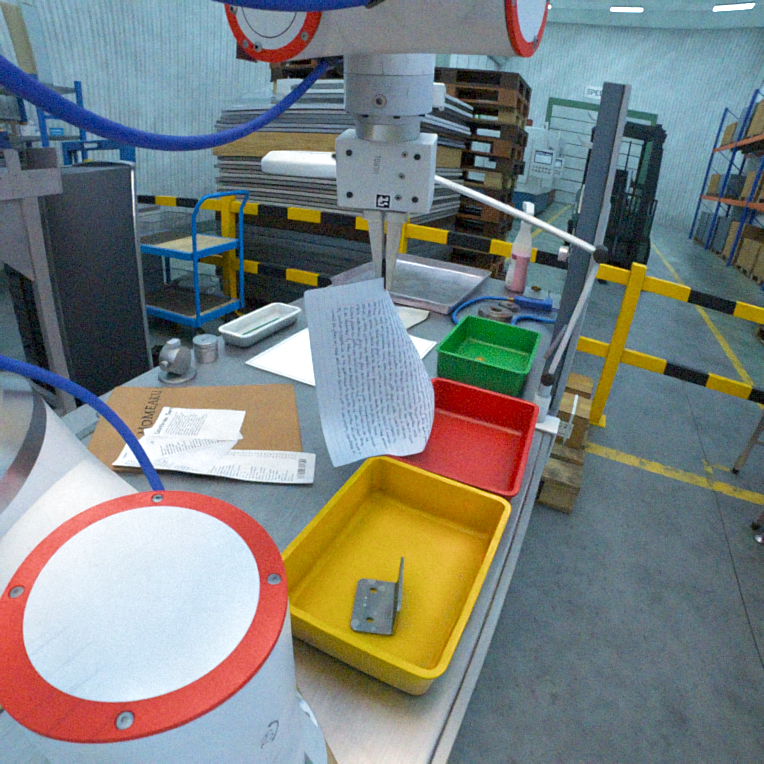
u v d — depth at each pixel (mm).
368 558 464
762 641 1279
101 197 1712
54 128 2992
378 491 548
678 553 1633
